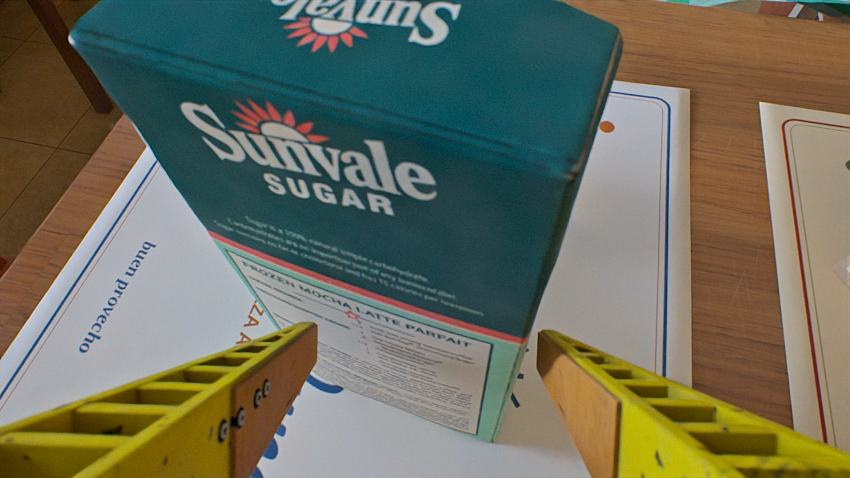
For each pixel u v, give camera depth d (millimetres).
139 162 307
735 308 251
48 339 250
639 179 292
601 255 267
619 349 241
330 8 93
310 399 233
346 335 166
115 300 260
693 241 271
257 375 102
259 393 101
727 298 254
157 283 265
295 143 93
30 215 1205
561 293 257
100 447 63
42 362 244
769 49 346
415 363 163
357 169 93
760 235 272
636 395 91
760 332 244
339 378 216
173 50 89
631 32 358
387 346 159
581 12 94
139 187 298
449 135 78
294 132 90
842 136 305
